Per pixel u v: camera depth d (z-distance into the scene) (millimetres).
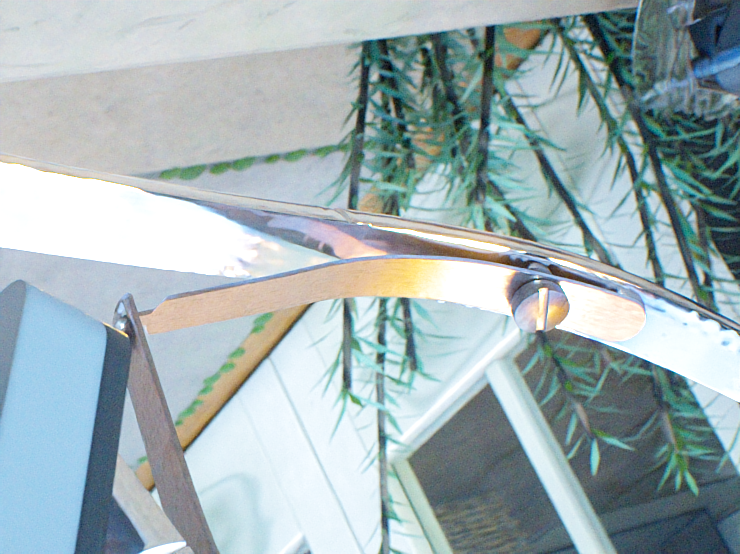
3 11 417
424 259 146
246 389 2394
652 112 1698
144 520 112
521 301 149
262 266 145
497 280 149
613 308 152
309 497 2317
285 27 471
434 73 872
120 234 139
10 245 138
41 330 102
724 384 154
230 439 2445
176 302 132
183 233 141
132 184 137
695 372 155
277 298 140
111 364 103
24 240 138
